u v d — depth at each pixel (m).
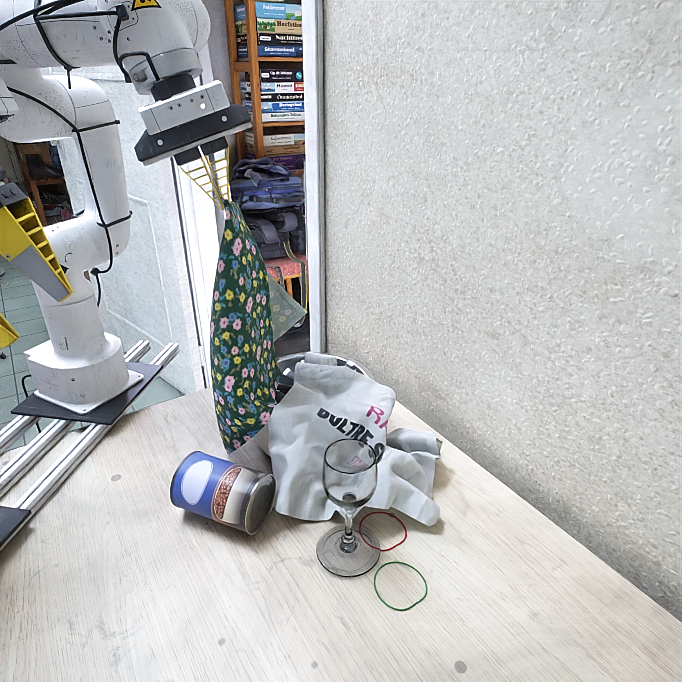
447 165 0.679
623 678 0.486
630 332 0.526
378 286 0.890
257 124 2.658
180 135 0.560
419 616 0.540
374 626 0.530
